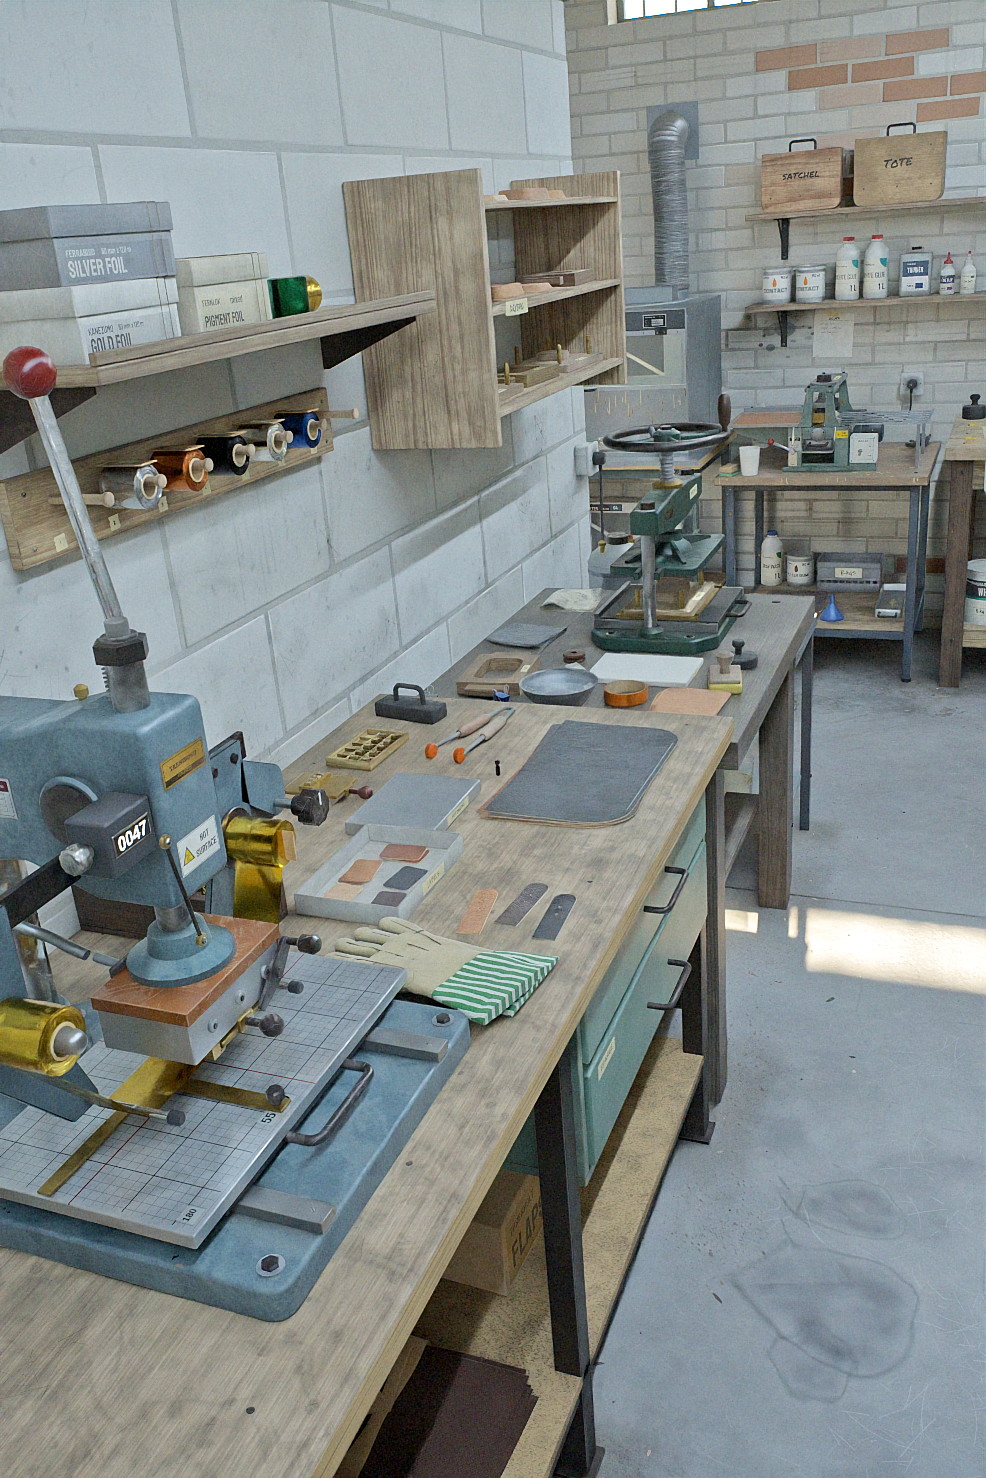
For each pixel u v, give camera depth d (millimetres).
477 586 2811
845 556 5081
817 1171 2325
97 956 1173
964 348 4699
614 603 2837
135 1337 1012
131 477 1558
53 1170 1093
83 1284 1068
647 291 4770
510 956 1462
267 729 2038
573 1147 1606
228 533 1897
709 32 4617
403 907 1576
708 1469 1794
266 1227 1065
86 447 1594
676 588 2774
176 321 1484
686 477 2805
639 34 4703
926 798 3708
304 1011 1288
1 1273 1087
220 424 1823
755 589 5174
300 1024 1267
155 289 1438
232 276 1564
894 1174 2303
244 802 1350
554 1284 1671
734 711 2318
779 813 3090
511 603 3009
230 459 1742
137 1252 1050
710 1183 2318
